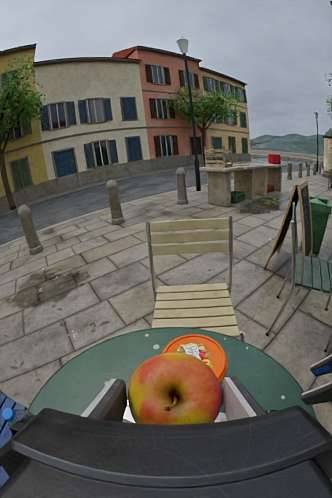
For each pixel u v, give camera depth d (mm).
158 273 2084
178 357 113
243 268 1977
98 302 1761
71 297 1858
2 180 8230
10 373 1063
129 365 418
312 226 1907
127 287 1924
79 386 369
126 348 462
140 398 95
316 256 1971
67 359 1216
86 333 1435
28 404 873
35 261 2700
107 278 2101
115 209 3567
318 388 163
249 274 1873
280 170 4836
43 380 1049
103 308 1683
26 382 1018
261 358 384
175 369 105
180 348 324
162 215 3842
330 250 2038
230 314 887
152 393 96
